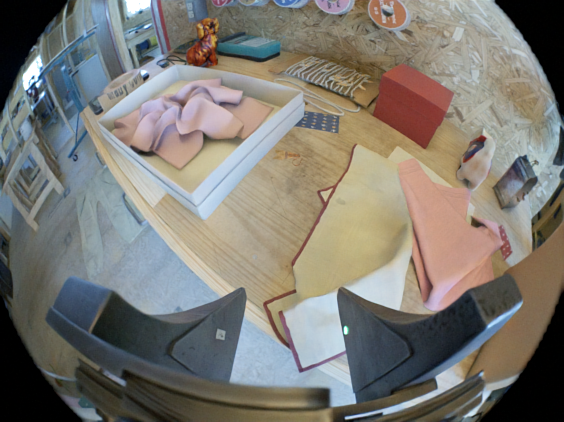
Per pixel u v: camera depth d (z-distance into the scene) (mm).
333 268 234
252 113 374
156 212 283
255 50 485
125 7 2525
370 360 71
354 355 91
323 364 185
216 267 242
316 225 266
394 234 249
